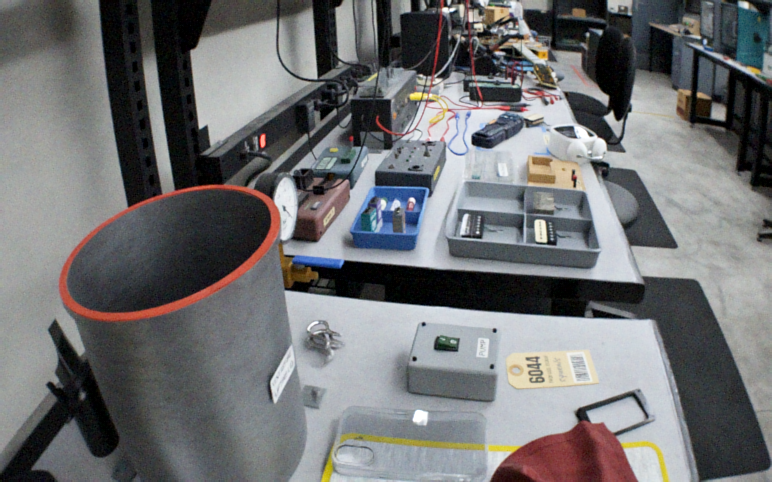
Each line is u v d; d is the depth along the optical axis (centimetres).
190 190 46.3
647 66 711.9
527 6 893.6
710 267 209.6
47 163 57.3
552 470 40.0
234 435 35.1
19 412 50.5
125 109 60.5
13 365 50.3
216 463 34.8
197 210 47.0
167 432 32.4
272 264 37.3
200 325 30.9
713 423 128.8
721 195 283.5
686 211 265.2
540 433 44.6
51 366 58.5
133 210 43.6
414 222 83.8
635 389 46.7
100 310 40.0
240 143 84.1
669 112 477.2
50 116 56.9
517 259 71.8
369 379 53.5
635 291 65.3
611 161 342.2
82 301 36.3
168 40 68.7
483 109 148.9
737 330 165.7
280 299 39.2
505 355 55.1
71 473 39.5
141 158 63.6
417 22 184.2
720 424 127.4
